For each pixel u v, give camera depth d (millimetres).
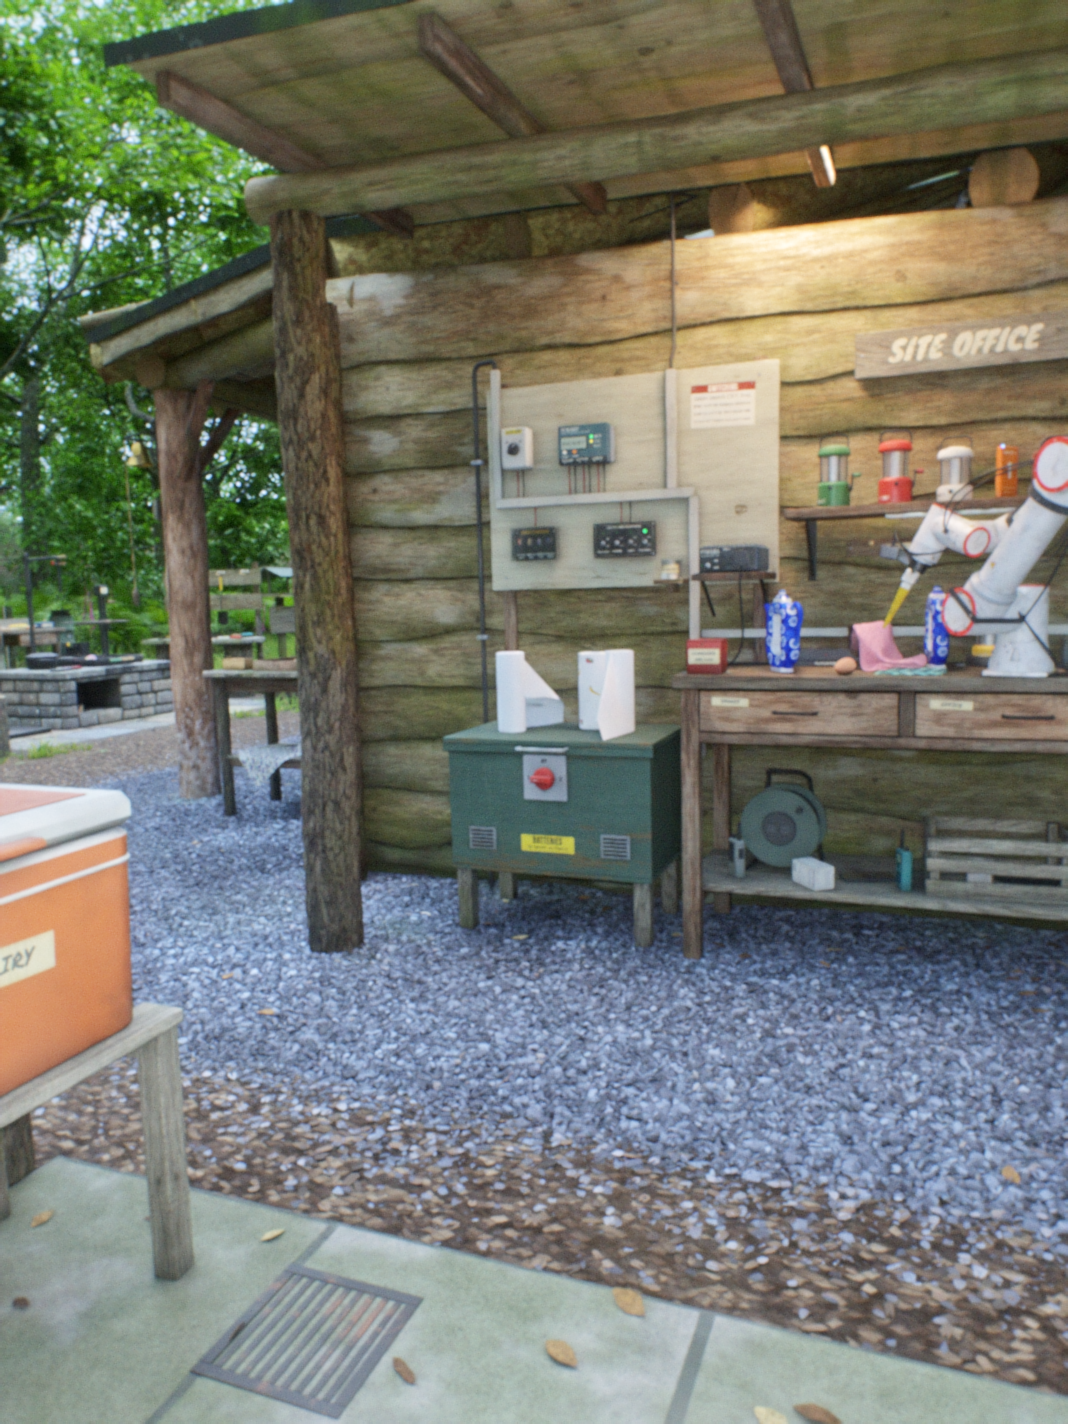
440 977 2830
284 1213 1756
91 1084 2249
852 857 3133
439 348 3511
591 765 2990
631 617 3378
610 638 3423
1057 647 2924
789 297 3069
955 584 3003
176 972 2916
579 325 3320
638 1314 1480
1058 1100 2067
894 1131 1978
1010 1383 1344
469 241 3825
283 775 6116
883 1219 1697
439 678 3671
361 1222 1728
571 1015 2553
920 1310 1483
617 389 3256
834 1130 1995
